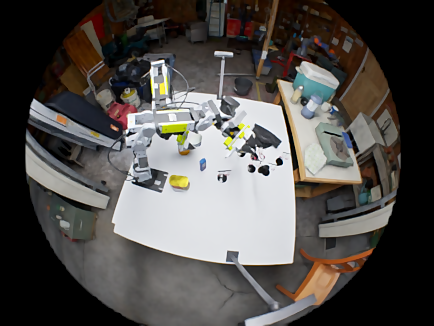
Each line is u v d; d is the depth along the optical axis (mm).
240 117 452
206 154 824
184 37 4636
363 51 958
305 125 947
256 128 938
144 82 2038
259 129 936
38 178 426
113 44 2765
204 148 846
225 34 5020
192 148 665
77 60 1959
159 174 737
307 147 816
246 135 508
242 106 1059
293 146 1318
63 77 1740
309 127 939
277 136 916
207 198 692
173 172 758
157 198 678
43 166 492
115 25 2906
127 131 411
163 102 524
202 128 467
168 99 534
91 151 1711
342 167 763
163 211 646
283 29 3982
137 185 697
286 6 3079
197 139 734
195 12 4111
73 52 1694
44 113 498
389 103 733
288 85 1241
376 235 540
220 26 4227
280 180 750
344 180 709
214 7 3473
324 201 1436
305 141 864
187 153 806
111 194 1415
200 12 3794
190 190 710
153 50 3811
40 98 1235
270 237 590
